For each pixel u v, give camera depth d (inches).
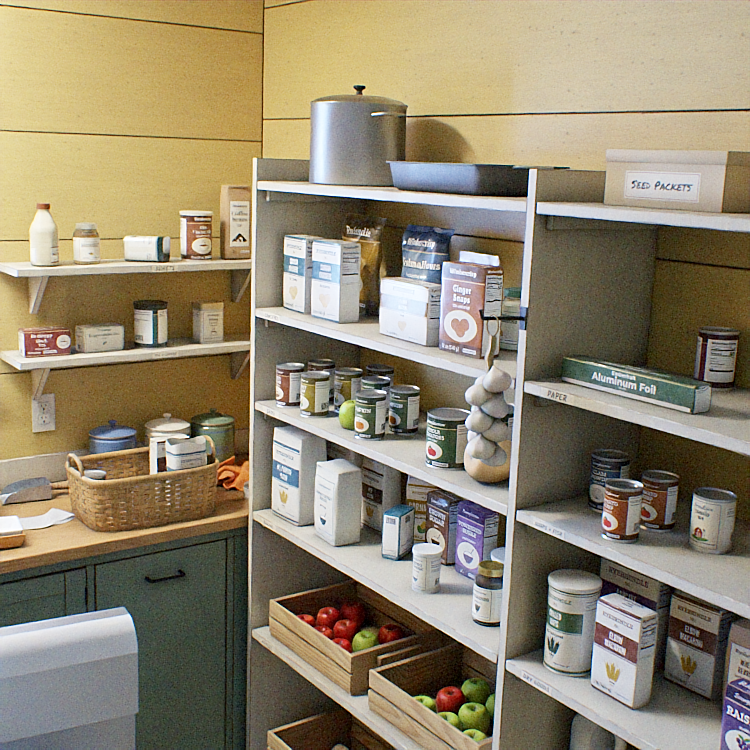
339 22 119.13
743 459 80.51
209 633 119.95
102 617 65.15
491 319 76.63
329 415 109.14
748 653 74.31
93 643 63.40
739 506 81.19
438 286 91.90
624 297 84.13
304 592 119.72
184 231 126.71
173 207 130.19
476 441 77.84
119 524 111.30
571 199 78.67
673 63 82.51
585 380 77.50
